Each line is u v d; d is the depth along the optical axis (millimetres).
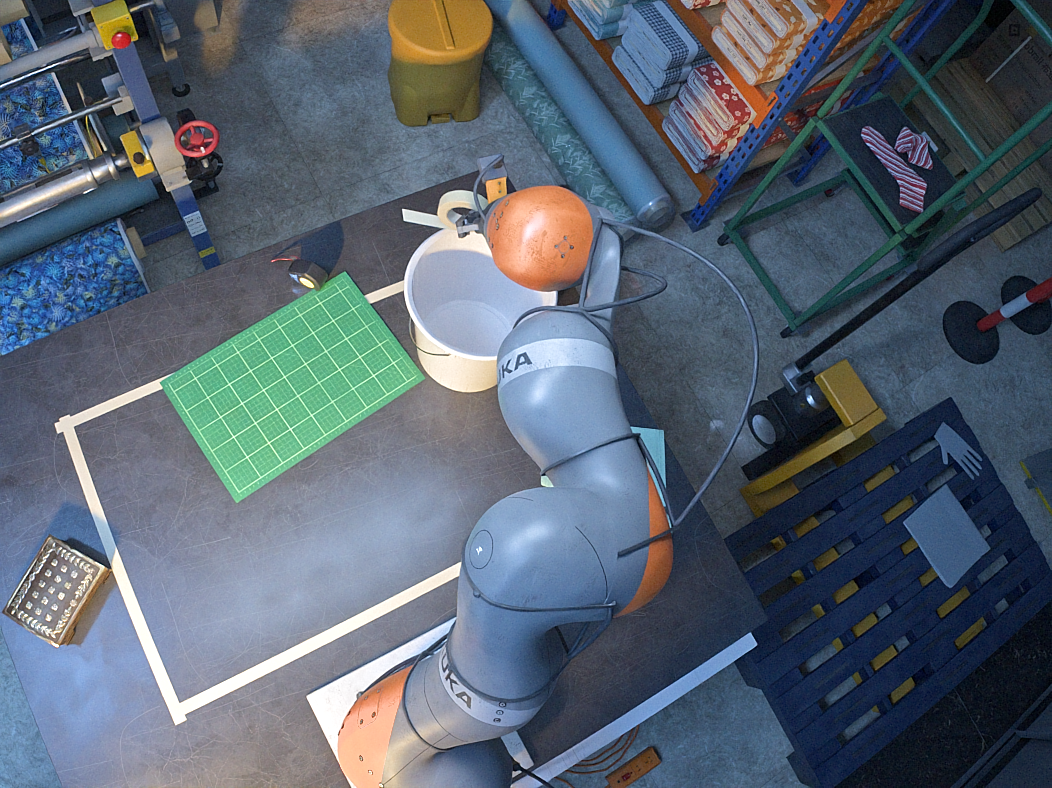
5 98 1619
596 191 2519
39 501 1291
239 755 1220
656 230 2678
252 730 1238
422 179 2570
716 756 2108
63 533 1282
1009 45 3003
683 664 1415
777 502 2319
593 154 2526
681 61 2416
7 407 1333
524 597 673
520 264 836
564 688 1361
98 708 1199
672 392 2473
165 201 2236
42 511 1287
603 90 2858
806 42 2034
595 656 1390
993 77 3149
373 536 1390
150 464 1354
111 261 1808
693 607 1456
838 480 2295
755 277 2692
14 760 1758
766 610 2113
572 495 716
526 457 1495
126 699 1213
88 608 1250
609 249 885
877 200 1944
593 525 691
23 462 1307
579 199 869
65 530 1285
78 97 2254
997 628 2230
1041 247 3066
